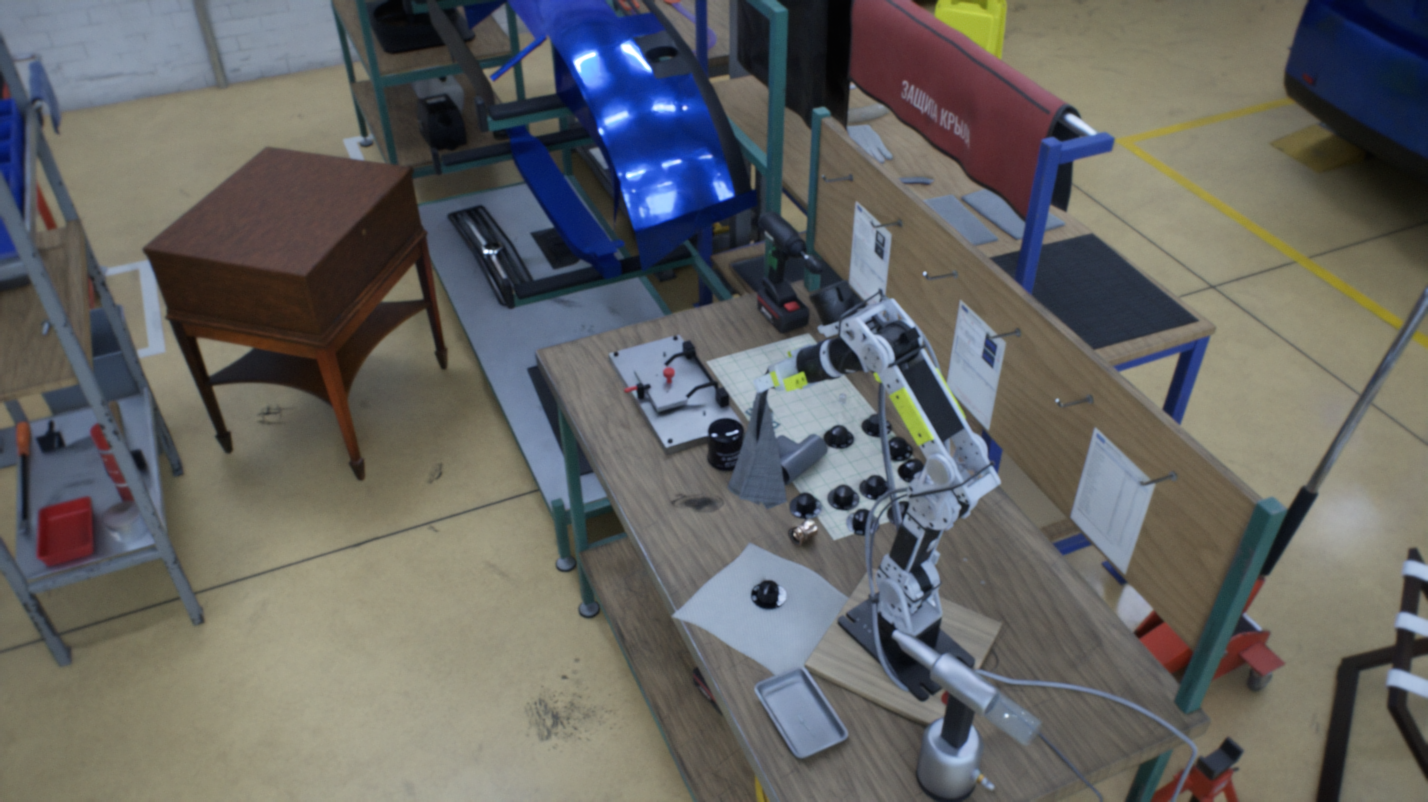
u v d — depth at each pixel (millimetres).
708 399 2438
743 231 4228
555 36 2874
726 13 4170
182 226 3222
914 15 2654
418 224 3595
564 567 3264
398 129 4667
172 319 3283
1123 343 2660
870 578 1896
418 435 3709
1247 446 3678
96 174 4990
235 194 3357
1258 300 4293
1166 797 2589
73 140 5225
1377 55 4284
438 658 3040
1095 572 3273
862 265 2495
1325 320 4198
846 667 1922
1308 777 2778
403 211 3491
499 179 4965
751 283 3924
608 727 2880
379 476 3564
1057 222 3046
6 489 3517
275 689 2964
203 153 5135
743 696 1896
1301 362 4009
